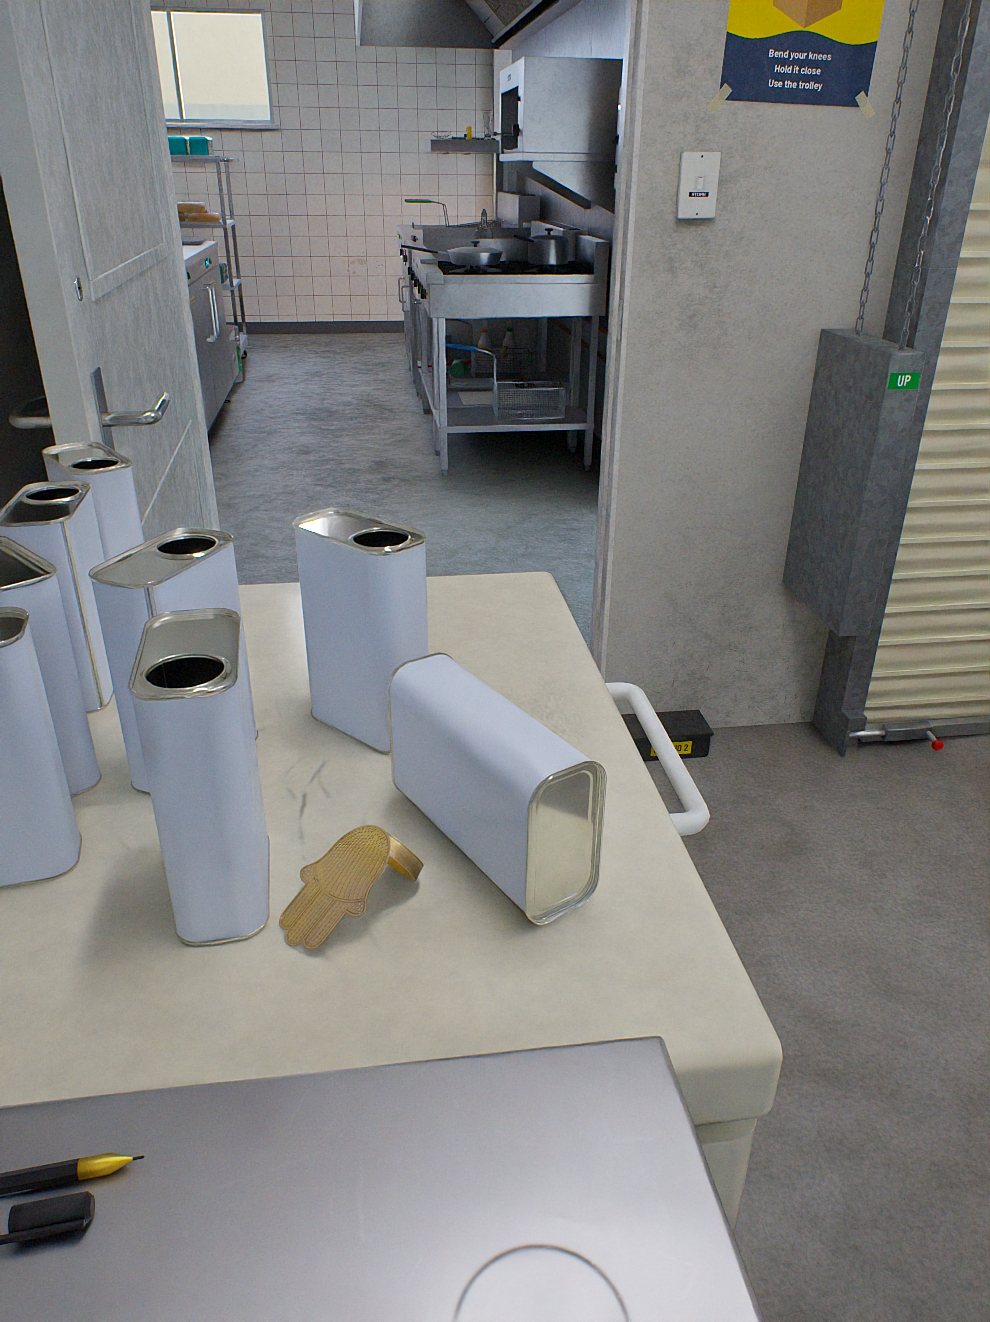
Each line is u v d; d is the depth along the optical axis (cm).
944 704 240.9
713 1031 53.9
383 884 64.7
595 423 475.6
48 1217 38.0
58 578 78.3
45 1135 42.3
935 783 225.9
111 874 65.4
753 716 247.5
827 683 240.8
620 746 80.4
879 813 215.2
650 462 212.3
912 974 172.2
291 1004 55.4
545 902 61.2
